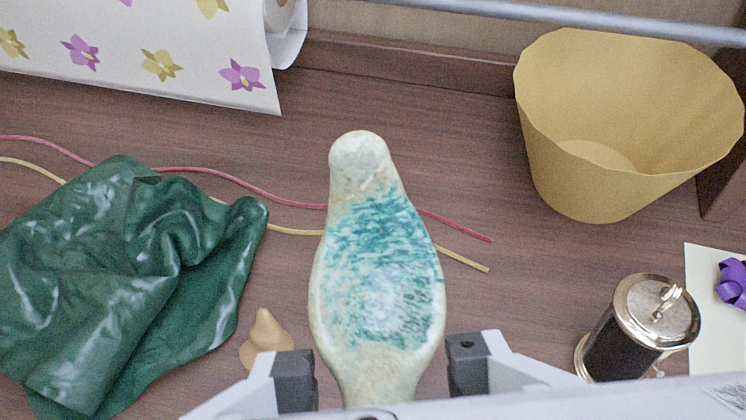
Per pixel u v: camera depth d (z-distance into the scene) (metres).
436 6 0.480
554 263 0.489
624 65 0.525
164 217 0.471
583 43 0.518
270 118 0.601
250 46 0.505
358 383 0.139
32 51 0.581
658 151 0.525
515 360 0.134
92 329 0.396
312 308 0.153
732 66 0.504
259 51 0.507
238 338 0.451
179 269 0.437
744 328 0.449
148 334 0.444
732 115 0.450
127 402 0.419
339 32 0.616
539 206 0.526
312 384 0.153
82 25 0.534
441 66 0.602
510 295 0.471
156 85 0.577
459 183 0.544
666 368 0.431
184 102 0.618
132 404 0.421
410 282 0.159
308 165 0.561
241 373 0.434
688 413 0.094
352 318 0.155
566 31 0.508
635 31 0.455
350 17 0.621
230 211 0.456
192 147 0.578
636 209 0.482
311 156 0.568
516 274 0.483
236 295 0.454
